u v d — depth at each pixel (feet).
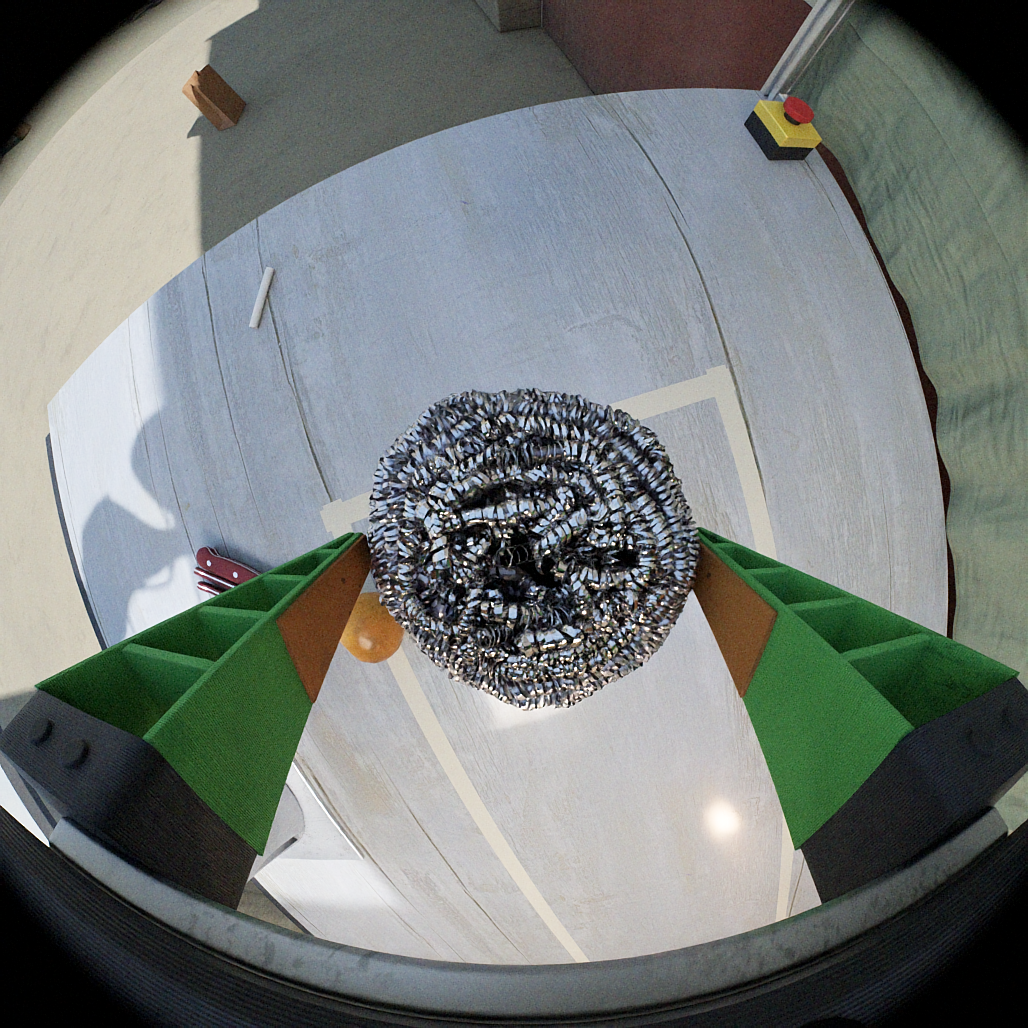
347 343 1.275
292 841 1.448
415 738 1.438
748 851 1.490
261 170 3.658
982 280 0.712
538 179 1.182
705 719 1.394
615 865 1.504
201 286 1.255
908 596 1.311
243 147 3.597
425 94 3.493
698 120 1.110
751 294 1.206
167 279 3.861
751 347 1.231
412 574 0.283
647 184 1.169
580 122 1.139
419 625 0.284
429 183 1.194
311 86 3.452
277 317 1.268
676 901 1.544
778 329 1.217
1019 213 0.399
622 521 0.245
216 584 1.396
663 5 1.521
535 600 0.260
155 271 3.845
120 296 3.891
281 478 1.336
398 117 3.552
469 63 3.400
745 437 1.269
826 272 1.173
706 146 1.128
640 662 0.296
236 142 3.580
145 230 3.757
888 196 0.930
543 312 1.246
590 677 0.264
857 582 1.313
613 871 1.510
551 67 3.385
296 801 1.464
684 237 1.191
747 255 1.187
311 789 1.471
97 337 3.972
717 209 1.168
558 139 1.155
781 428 1.260
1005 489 0.918
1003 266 0.588
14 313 3.919
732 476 1.286
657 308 1.230
